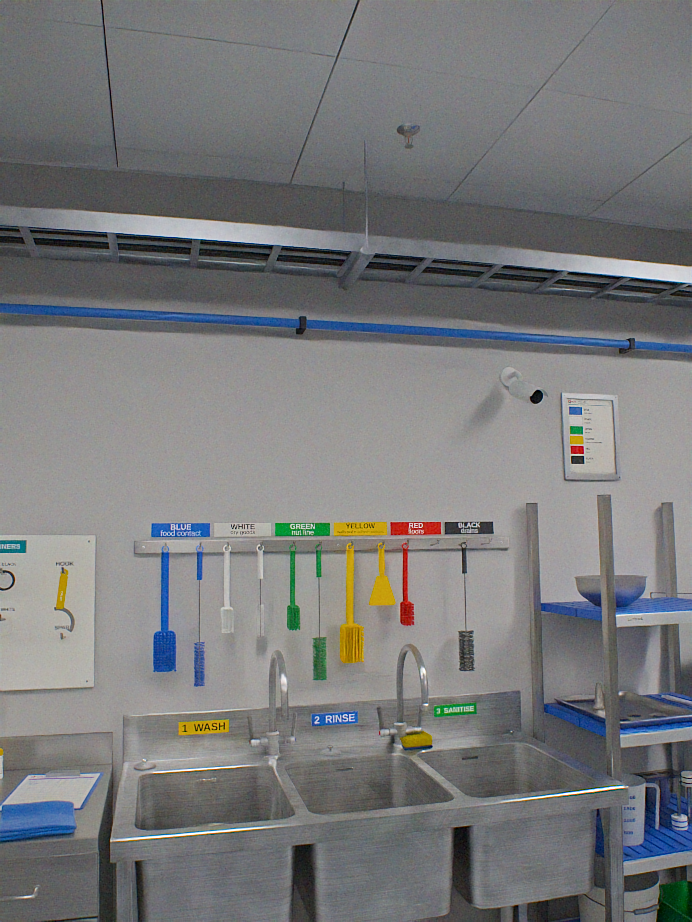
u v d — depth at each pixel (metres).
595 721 2.378
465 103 2.175
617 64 1.983
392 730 2.491
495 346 2.819
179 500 2.475
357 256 2.375
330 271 2.589
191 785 2.253
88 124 2.249
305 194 2.699
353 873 1.876
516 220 2.902
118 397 2.462
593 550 2.828
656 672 2.840
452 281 2.699
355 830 1.843
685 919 2.352
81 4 1.725
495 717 2.642
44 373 2.412
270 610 2.509
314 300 2.664
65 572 2.318
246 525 2.513
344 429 2.640
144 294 2.519
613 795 2.024
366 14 1.788
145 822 2.191
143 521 2.439
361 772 2.383
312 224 2.693
